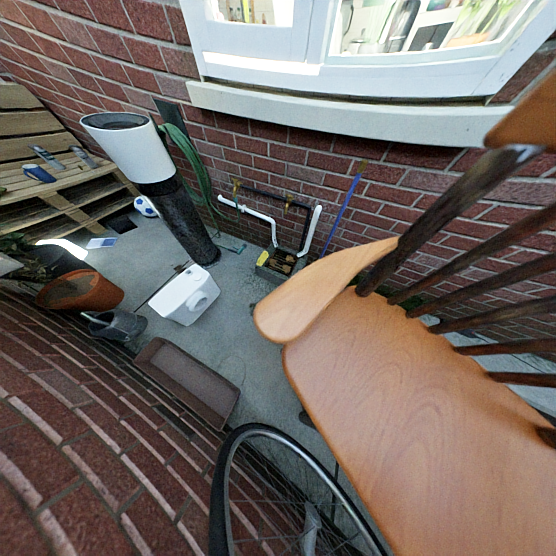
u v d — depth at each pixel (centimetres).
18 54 120.3
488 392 34.6
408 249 31.4
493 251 26.5
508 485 28.9
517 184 57.2
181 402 81.5
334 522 71.3
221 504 41.2
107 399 59.3
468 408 33.3
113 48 85.1
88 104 121.6
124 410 58.5
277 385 94.2
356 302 45.0
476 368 36.8
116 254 149.2
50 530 32.2
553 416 93.3
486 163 22.3
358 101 60.2
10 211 135.6
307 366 36.2
